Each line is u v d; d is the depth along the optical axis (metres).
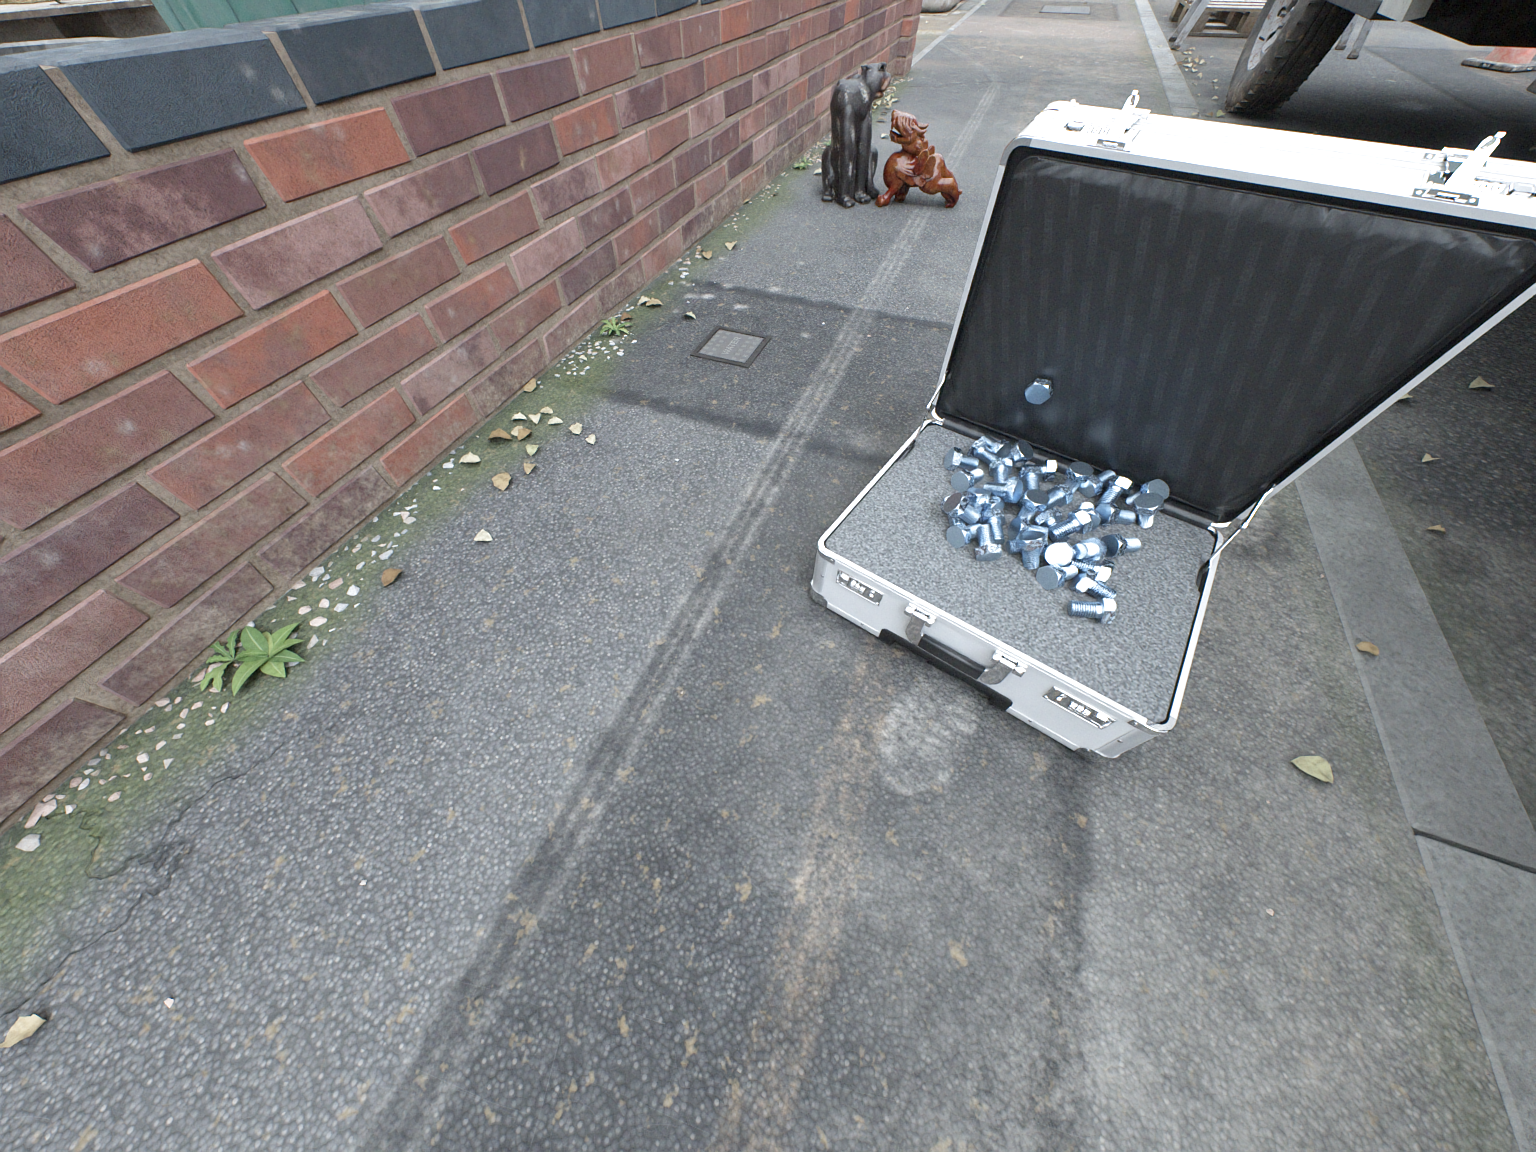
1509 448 0.919
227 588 0.675
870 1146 0.409
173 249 0.538
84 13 1.827
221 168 0.551
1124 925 0.496
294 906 0.512
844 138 1.550
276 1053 0.446
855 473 0.892
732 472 0.897
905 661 0.670
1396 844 0.536
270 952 0.489
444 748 0.607
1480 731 0.604
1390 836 0.541
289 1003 0.466
